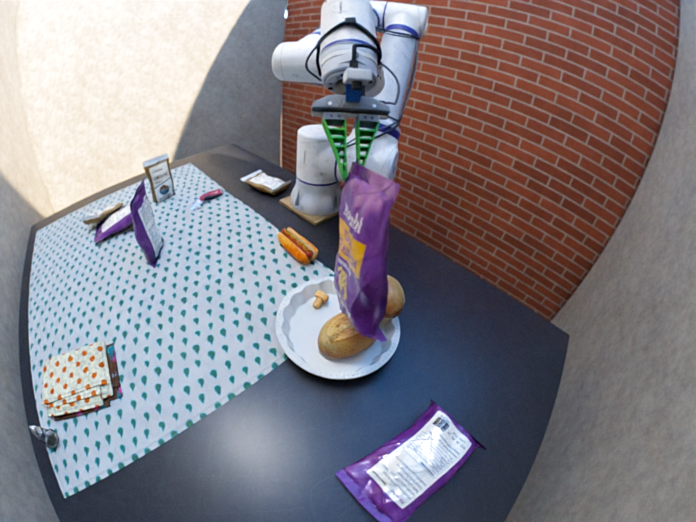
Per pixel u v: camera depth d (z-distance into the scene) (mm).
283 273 768
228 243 844
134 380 451
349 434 447
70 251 710
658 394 273
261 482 353
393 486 337
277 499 331
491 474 365
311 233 925
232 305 661
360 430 455
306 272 780
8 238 562
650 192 713
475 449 383
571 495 326
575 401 668
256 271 763
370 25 381
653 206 660
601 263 1113
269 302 683
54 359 382
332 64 379
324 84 423
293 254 796
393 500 317
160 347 531
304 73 537
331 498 344
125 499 246
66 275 625
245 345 578
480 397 510
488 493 333
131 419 382
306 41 528
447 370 568
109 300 598
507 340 635
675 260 416
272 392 501
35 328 447
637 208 832
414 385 538
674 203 484
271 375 531
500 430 442
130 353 499
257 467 375
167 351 527
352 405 496
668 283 425
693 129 344
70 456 258
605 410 460
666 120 577
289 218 982
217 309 644
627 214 947
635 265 701
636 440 255
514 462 377
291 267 790
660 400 254
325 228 954
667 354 310
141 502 256
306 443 426
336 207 1016
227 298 676
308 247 804
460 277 819
